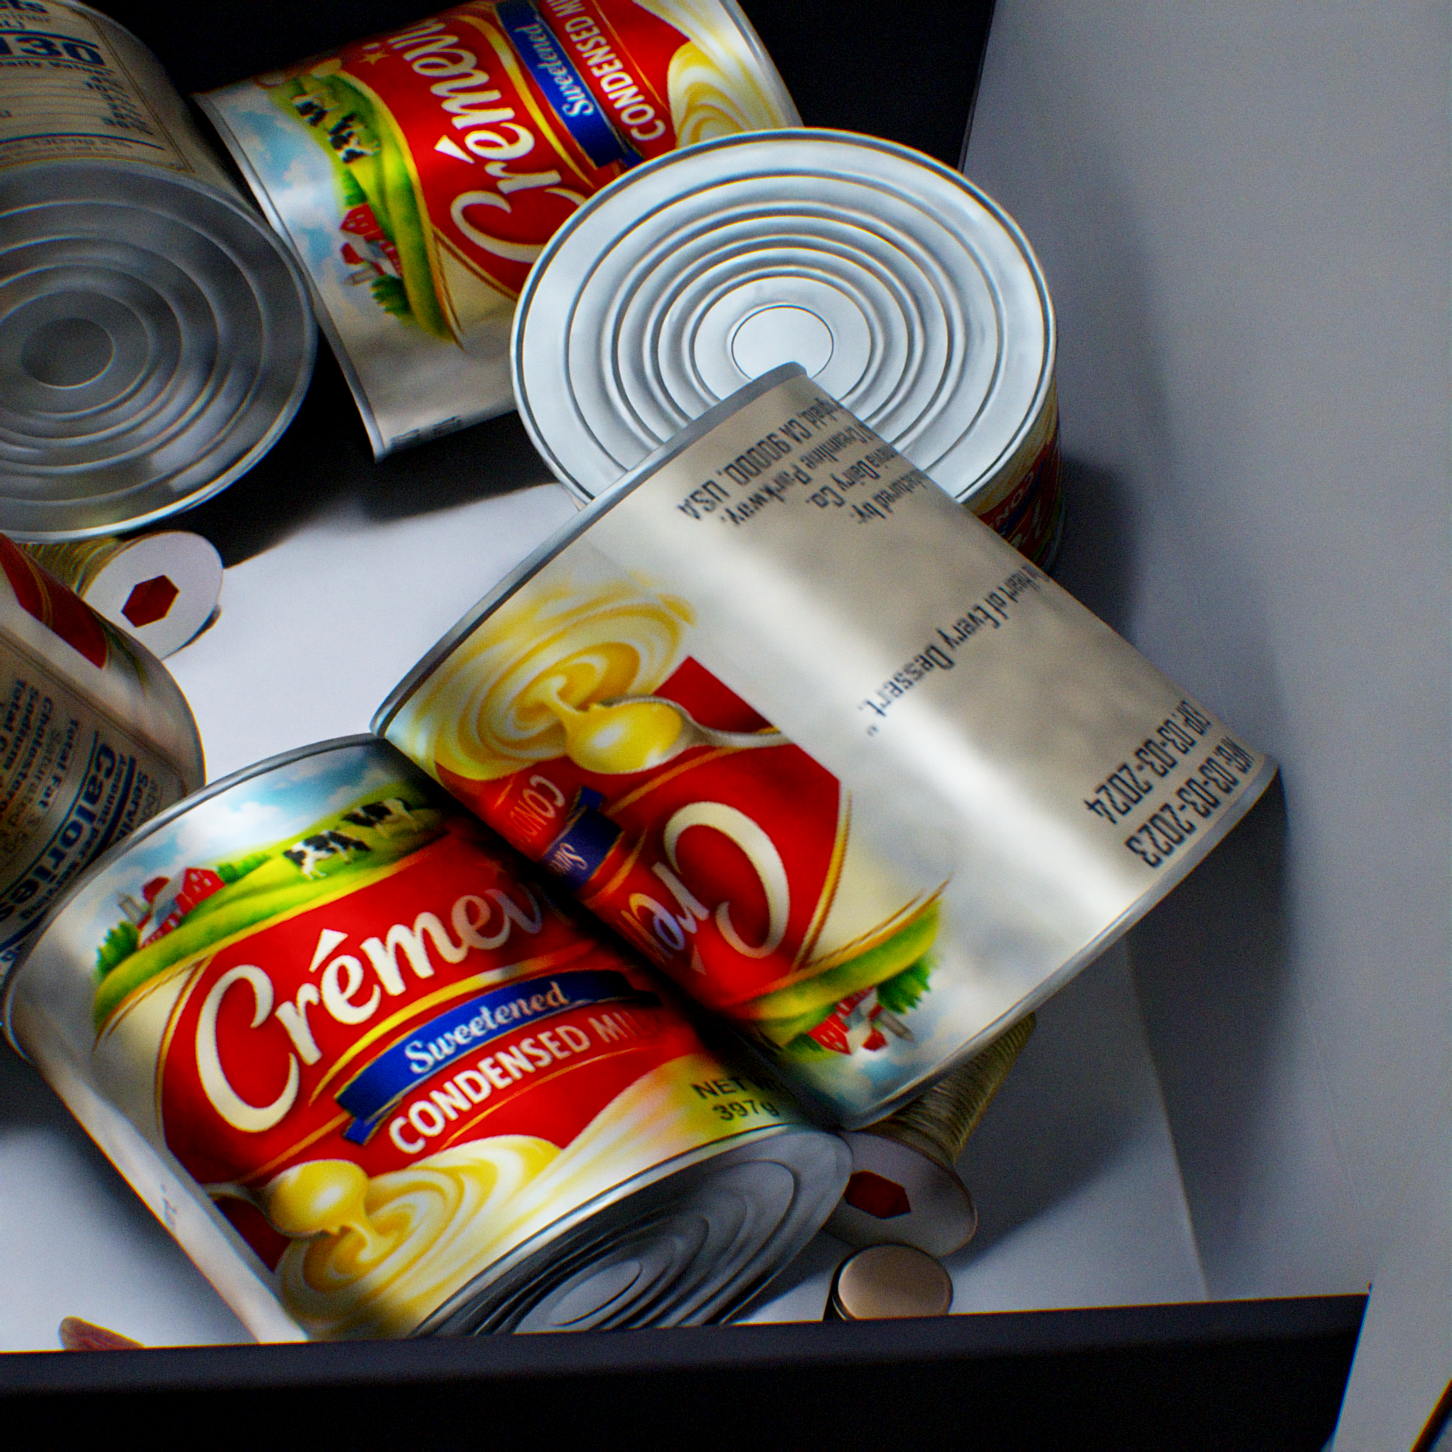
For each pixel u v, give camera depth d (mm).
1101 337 513
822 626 385
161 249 497
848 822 383
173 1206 413
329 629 545
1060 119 536
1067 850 384
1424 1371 273
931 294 467
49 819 407
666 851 392
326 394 584
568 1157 387
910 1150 445
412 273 515
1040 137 554
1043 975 382
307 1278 394
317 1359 367
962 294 466
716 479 388
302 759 426
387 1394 369
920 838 383
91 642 422
